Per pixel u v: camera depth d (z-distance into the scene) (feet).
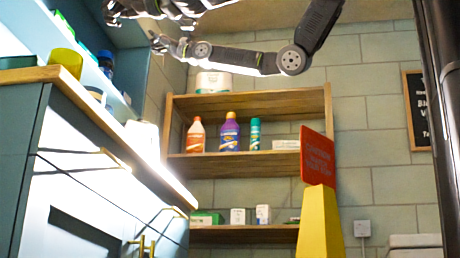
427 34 3.133
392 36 9.857
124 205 3.908
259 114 9.295
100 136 3.564
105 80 5.338
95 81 5.333
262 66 4.739
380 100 9.324
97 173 3.484
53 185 2.909
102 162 3.572
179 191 5.121
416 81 9.265
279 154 8.002
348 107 9.398
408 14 9.848
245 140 9.551
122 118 6.213
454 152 2.577
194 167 8.755
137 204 4.170
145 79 6.563
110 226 3.636
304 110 9.066
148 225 4.400
